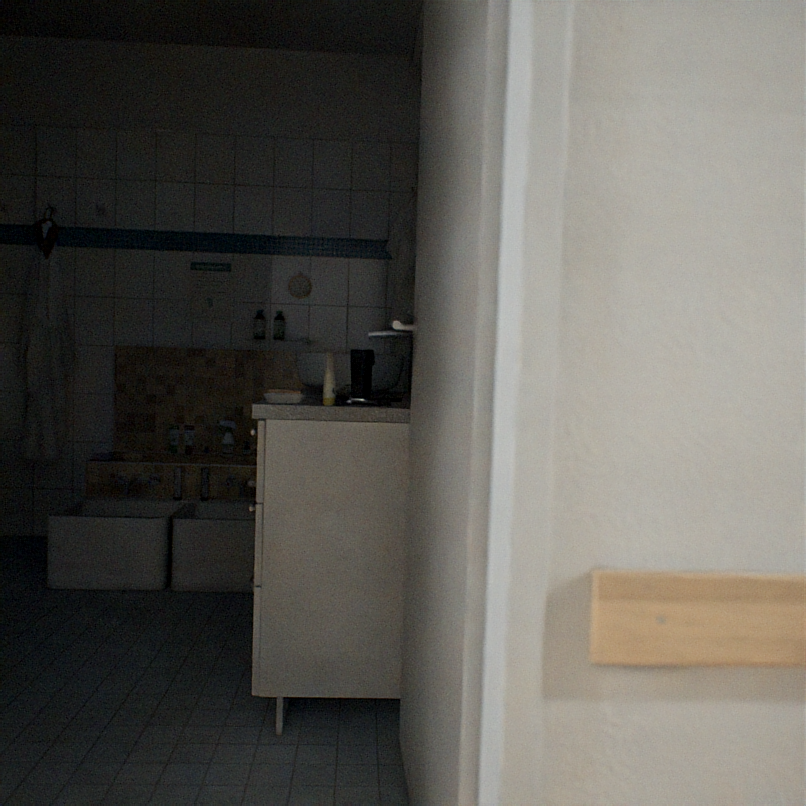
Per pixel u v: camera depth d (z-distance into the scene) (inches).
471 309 46.25
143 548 131.33
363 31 154.31
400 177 167.55
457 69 54.55
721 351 37.95
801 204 37.73
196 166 165.38
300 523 81.78
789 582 38.01
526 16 37.25
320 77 165.64
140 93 164.06
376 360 112.08
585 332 37.58
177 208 165.67
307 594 82.24
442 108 61.93
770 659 38.18
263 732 83.38
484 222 43.87
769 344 38.05
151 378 166.02
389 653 83.01
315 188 166.87
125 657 102.66
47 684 93.56
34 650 104.13
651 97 37.10
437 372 60.40
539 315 36.97
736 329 37.93
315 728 84.68
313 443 81.38
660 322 37.73
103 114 163.94
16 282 164.93
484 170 43.72
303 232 167.22
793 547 38.68
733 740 39.09
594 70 36.90
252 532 132.06
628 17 36.84
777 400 38.22
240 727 84.34
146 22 153.54
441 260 59.96
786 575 38.14
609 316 37.59
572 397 37.72
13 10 150.14
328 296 168.23
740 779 39.22
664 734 38.90
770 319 37.98
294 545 81.88
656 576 37.69
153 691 92.61
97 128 163.94
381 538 82.28
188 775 74.35
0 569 141.70
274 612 82.17
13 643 106.40
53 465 167.43
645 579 37.66
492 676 40.87
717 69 37.18
